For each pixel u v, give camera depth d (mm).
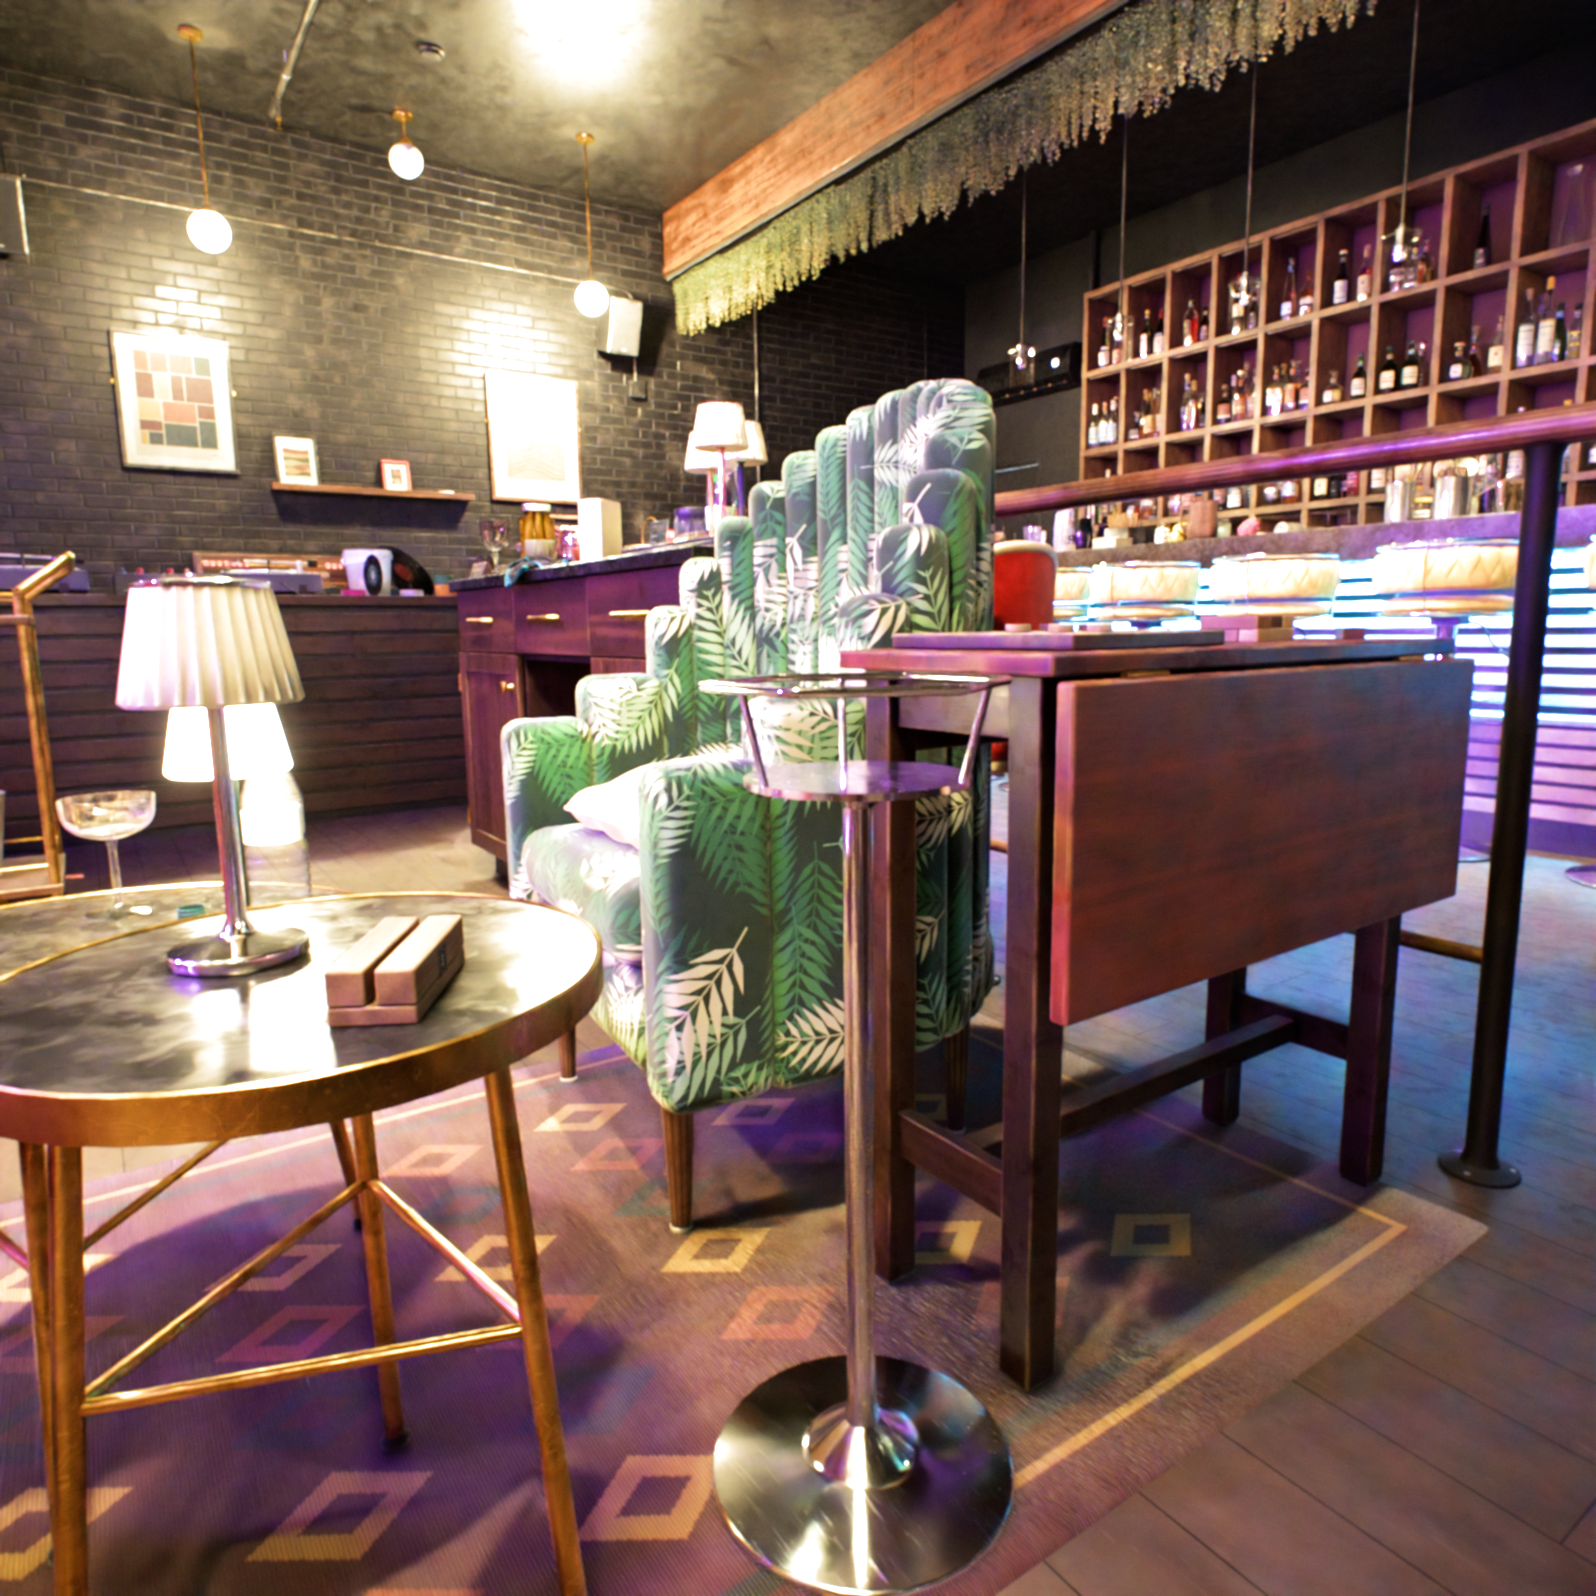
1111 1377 1035
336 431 6212
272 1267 1237
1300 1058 1790
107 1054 568
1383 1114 1368
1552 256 5078
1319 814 1087
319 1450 958
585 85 5492
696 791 1107
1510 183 5476
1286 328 6225
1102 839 891
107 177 5453
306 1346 1099
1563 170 5283
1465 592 3575
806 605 1763
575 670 2826
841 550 1717
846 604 1223
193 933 797
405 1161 1478
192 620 657
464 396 6606
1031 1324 999
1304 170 6394
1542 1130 1528
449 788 4489
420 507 6534
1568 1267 1206
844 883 844
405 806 4407
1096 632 935
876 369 8403
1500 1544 847
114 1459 951
